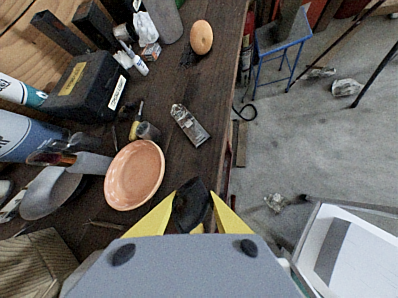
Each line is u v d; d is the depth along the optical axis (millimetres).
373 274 565
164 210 106
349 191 886
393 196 842
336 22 1372
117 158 308
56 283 241
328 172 945
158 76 424
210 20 436
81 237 286
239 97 1423
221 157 253
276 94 1292
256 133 1209
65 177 358
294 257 707
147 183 273
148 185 271
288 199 953
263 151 1129
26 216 307
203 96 327
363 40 1227
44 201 337
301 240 719
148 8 396
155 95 392
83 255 270
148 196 239
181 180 260
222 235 52
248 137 1219
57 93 382
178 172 269
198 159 265
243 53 1342
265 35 986
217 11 439
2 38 457
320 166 969
